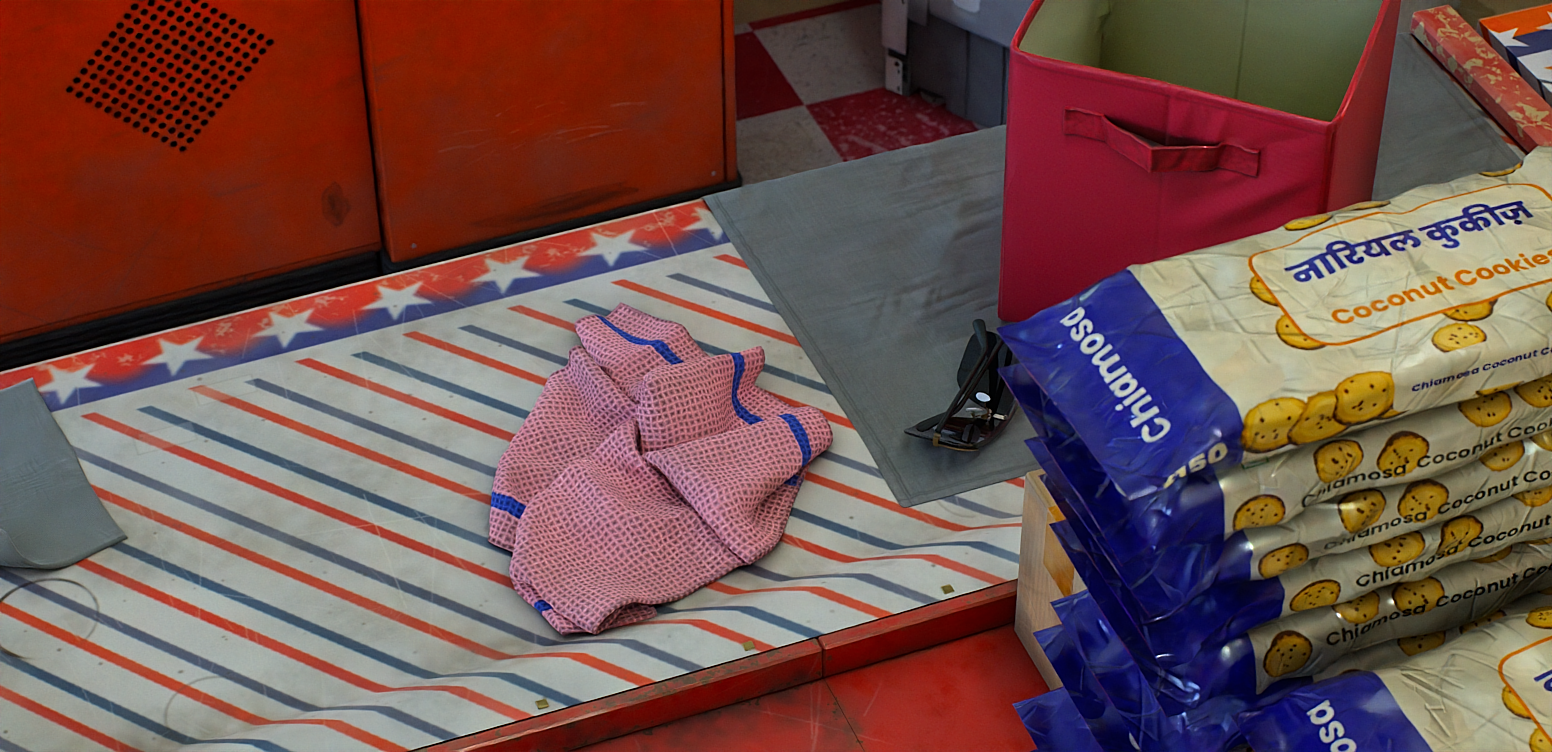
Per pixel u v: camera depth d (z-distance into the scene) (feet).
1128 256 7.787
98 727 6.978
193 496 7.605
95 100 11.317
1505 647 5.675
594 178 12.369
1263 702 5.844
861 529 7.501
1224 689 5.732
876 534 7.487
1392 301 5.523
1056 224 7.803
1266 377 5.356
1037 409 5.653
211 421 7.830
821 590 7.195
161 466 7.694
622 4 11.857
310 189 11.989
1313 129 7.275
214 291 12.113
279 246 12.110
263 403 7.885
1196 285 5.558
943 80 13.181
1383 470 5.506
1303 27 8.149
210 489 7.625
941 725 6.985
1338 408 5.346
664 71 12.152
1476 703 5.548
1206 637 5.607
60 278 11.782
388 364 8.006
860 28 13.784
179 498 7.599
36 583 7.357
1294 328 5.471
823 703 7.043
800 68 13.534
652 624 7.164
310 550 7.450
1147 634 5.648
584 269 8.316
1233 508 5.403
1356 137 7.681
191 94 11.475
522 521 7.387
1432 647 5.928
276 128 11.734
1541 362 5.493
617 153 12.331
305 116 11.752
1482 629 5.723
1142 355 5.453
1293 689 5.847
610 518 7.404
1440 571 5.838
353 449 7.743
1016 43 7.522
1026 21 7.597
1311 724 5.577
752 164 12.969
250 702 7.045
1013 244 7.903
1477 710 5.535
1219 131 7.394
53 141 11.359
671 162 12.471
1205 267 5.608
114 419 7.839
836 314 8.151
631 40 11.988
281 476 7.663
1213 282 5.565
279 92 11.631
